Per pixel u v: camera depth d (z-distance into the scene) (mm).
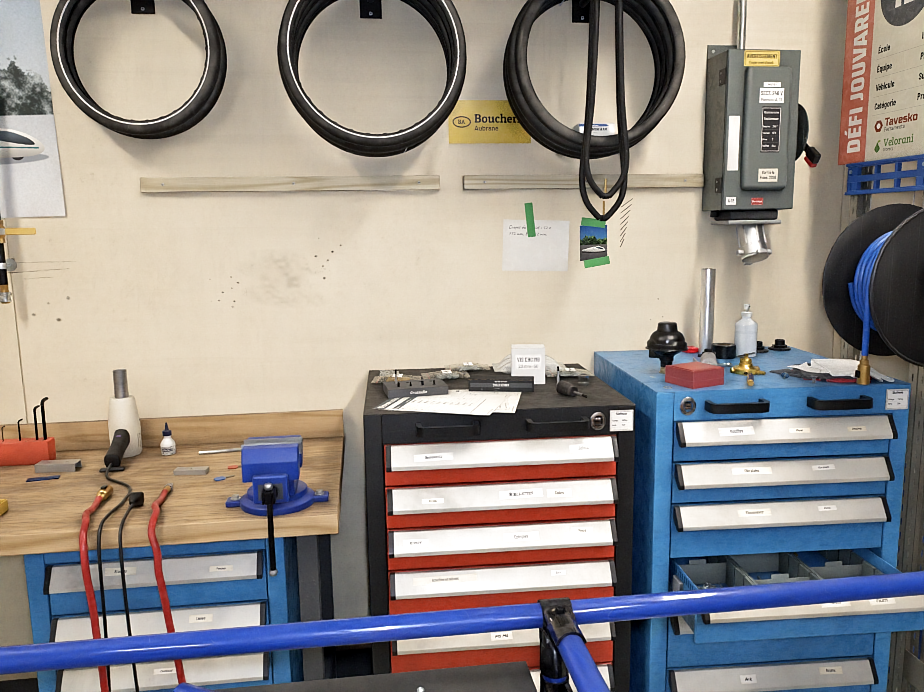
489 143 2180
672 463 1782
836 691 1911
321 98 2100
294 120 2099
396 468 1688
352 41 2087
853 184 2076
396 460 1694
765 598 884
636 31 2187
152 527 1552
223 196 2105
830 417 1783
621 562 1815
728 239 2322
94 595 1534
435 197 2184
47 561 1666
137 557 1692
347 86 2104
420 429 1671
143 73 2029
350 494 2287
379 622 830
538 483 1754
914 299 1526
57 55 1903
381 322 2219
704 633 1665
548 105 2186
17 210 2037
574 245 2260
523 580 1770
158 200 2084
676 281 2321
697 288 2333
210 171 2090
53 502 1715
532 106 1986
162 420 2141
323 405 2234
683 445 1734
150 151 2062
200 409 2188
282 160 2111
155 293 2121
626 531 1804
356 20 2080
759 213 2197
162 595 1549
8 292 2016
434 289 2225
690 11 2199
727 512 1788
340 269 2179
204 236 2115
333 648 2235
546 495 1744
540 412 1736
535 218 2232
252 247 2137
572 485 1758
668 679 1863
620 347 2330
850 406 1741
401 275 2205
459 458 1706
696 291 2335
